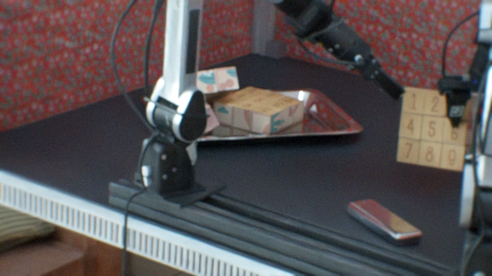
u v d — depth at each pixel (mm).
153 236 2228
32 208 2383
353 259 2086
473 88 2341
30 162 2499
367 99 3001
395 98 2411
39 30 2670
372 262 2071
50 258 3106
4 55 2607
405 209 2395
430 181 2537
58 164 2498
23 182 2411
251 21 3275
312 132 2669
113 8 2839
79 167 2490
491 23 2004
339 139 2732
